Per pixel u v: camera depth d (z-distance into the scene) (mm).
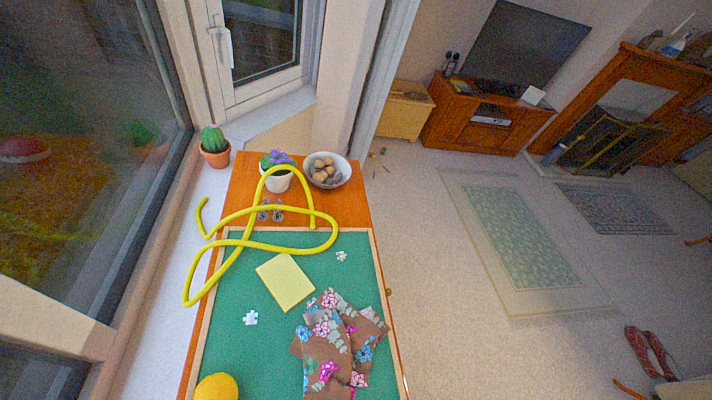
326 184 788
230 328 467
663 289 1912
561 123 2440
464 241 1760
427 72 2318
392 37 1166
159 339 566
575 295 1672
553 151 2519
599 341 1499
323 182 793
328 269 585
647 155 3176
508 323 1438
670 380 1419
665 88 2361
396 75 2300
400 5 1074
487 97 2103
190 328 592
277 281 533
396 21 1118
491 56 2013
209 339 449
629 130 2211
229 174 910
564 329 1496
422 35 2067
